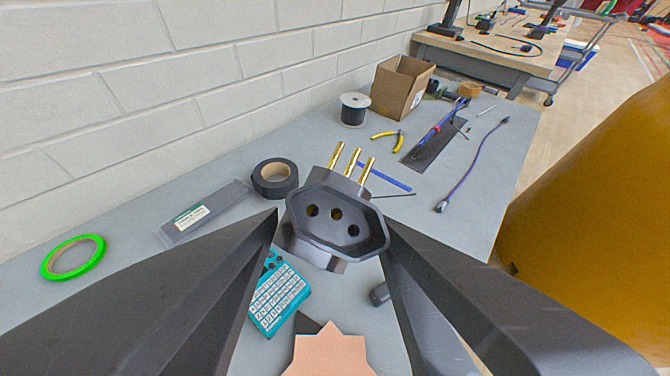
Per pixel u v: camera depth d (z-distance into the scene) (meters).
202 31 0.518
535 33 1.392
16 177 0.418
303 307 0.421
